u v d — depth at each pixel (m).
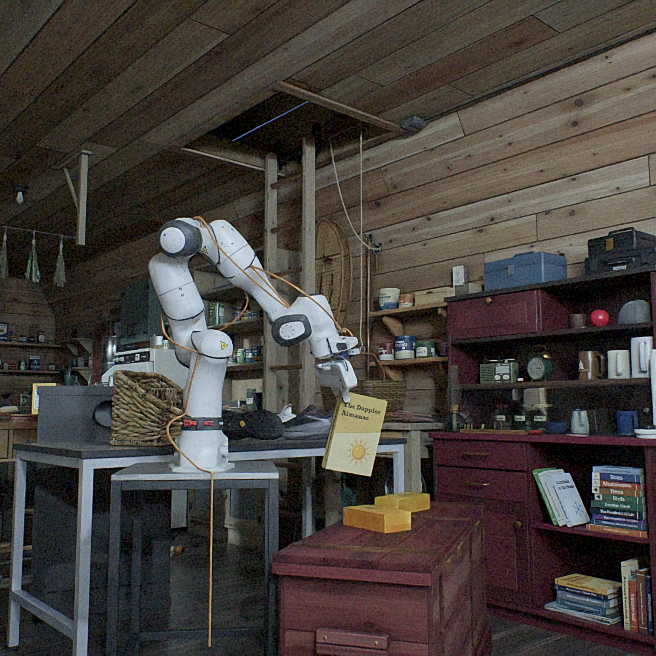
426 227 3.942
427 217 3.941
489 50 2.948
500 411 3.470
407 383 3.965
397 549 1.742
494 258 3.576
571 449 3.074
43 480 3.024
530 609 2.810
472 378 3.455
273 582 1.799
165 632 2.124
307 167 4.060
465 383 3.416
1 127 3.744
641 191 3.020
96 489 3.096
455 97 3.391
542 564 2.858
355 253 4.375
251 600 3.224
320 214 4.521
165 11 2.656
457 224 3.775
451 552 1.859
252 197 4.912
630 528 2.564
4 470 7.152
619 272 2.743
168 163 4.292
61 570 3.011
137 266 6.425
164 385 2.736
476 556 2.340
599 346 3.103
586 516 2.801
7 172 4.446
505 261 3.237
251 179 4.593
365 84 3.256
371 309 4.231
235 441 2.742
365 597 1.632
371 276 4.251
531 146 3.353
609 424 3.043
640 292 2.981
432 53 2.973
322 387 3.738
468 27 2.771
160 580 3.150
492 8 2.639
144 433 2.377
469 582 2.158
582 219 3.220
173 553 4.181
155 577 3.144
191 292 1.995
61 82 3.229
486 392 3.518
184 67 3.089
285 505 4.427
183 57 3.002
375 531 2.008
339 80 3.213
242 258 1.943
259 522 4.330
